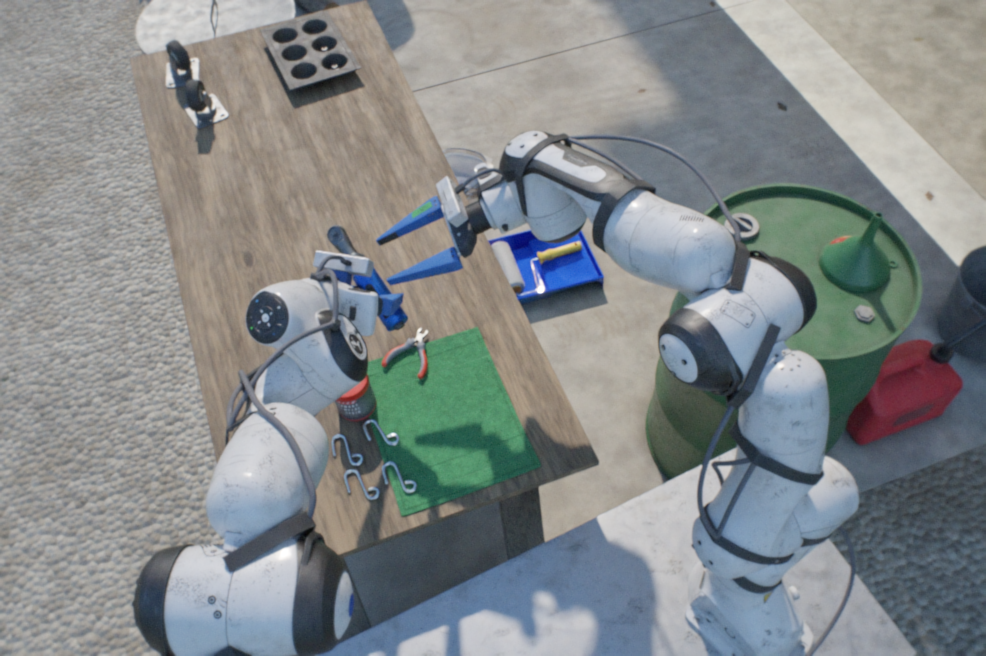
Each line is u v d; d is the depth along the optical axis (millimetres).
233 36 2278
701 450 2068
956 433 2355
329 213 1897
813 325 1715
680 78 3250
